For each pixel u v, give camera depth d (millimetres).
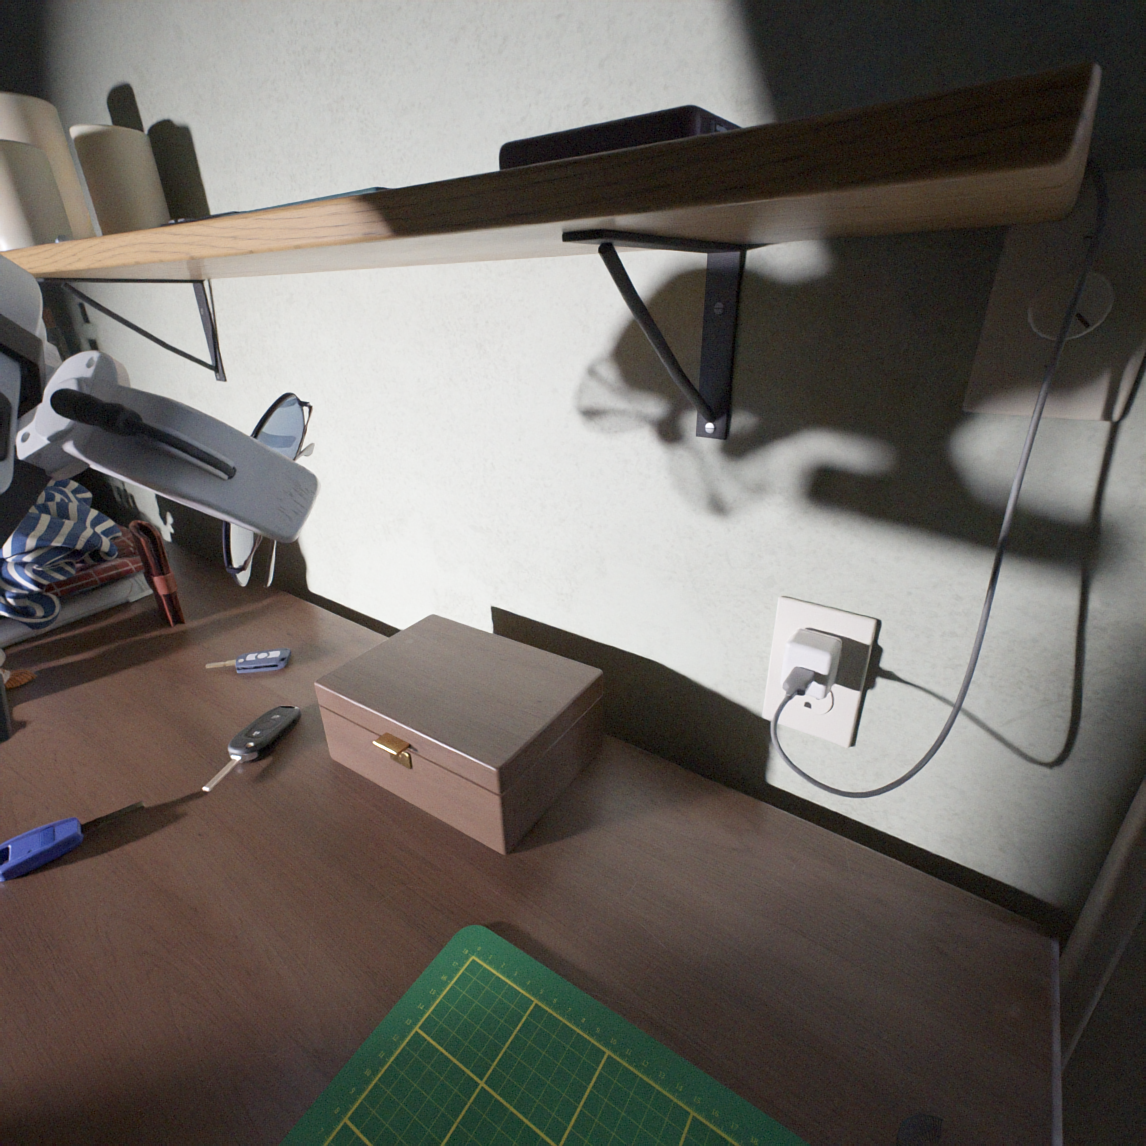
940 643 418
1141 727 369
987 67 312
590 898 437
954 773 443
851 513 423
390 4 499
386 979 388
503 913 428
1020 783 419
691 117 233
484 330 556
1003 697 406
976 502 377
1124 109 291
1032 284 325
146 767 569
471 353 574
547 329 516
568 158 240
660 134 240
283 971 394
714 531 489
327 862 469
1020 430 353
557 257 488
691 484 487
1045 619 377
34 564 779
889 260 361
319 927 421
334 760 573
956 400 365
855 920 418
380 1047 351
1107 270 307
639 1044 350
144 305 920
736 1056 346
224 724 625
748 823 496
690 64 387
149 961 403
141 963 402
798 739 510
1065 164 163
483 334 558
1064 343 325
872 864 458
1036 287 324
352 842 486
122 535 937
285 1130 321
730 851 471
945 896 434
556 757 505
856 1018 363
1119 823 393
